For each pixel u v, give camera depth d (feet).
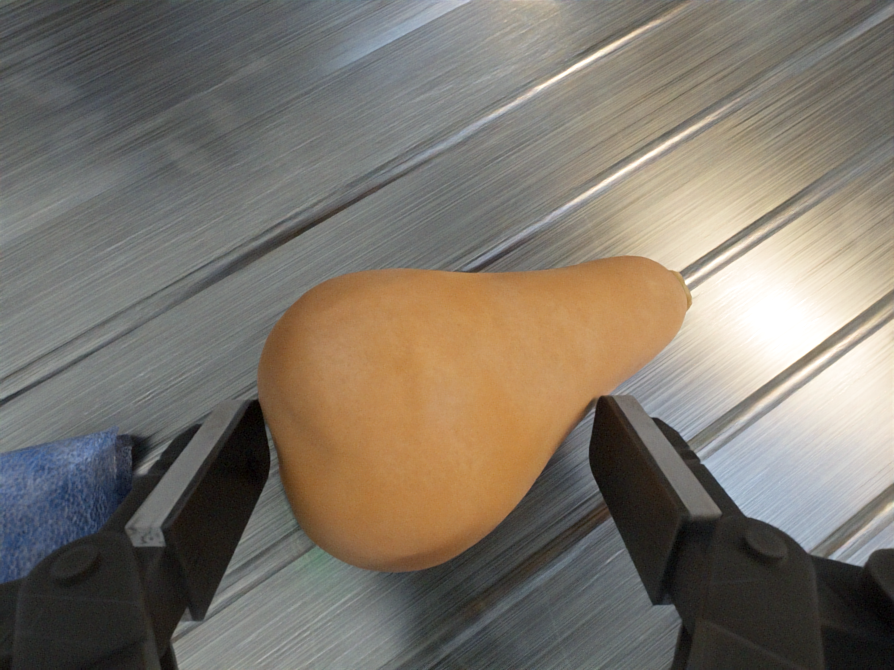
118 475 0.435
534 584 0.426
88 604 0.180
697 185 0.531
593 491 0.452
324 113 0.547
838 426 0.470
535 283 0.347
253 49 0.541
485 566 0.435
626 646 0.422
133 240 0.506
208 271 0.490
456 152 0.537
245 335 0.484
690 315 0.495
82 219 0.511
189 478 0.249
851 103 0.560
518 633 0.423
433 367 0.254
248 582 0.421
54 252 0.502
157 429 0.460
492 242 0.503
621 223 0.519
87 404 0.465
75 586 0.187
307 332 0.269
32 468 0.415
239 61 0.537
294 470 0.267
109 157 0.512
